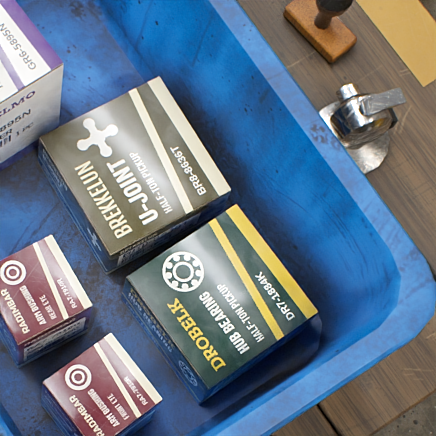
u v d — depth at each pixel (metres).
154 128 0.964
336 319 0.951
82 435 0.874
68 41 1.031
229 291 0.927
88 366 0.884
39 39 0.892
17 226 0.984
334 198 0.878
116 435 0.878
